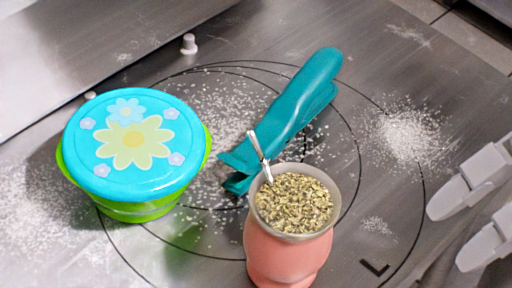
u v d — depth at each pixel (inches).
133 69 35.68
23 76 32.31
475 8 94.48
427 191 32.26
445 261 45.02
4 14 33.23
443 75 37.39
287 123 31.46
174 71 35.82
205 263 28.91
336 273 29.11
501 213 22.41
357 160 33.10
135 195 27.06
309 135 33.84
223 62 36.50
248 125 33.92
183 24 36.35
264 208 25.75
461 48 38.98
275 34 38.25
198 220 30.23
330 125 34.36
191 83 35.38
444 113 35.57
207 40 37.50
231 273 28.71
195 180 31.58
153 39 35.40
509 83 37.52
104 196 27.16
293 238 24.91
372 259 29.68
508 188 47.23
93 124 29.02
